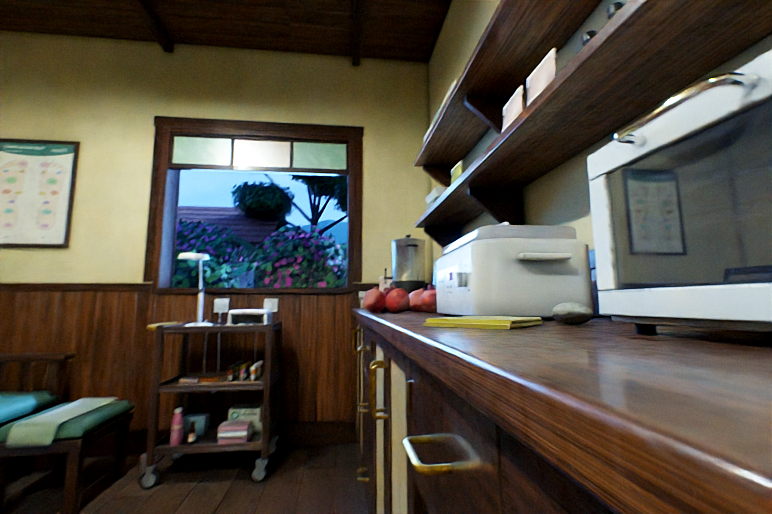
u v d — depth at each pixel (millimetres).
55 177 2451
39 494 1826
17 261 2367
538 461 232
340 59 2822
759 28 575
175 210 2719
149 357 2385
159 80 2630
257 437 2093
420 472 405
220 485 1904
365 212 2690
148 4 2314
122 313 2399
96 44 2609
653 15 547
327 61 2806
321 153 2731
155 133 2571
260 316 2310
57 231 2410
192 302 2461
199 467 2114
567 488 202
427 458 514
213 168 2601
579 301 756
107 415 1849
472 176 1244
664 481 108
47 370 2128
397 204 2727
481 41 1130
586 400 148
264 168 2646
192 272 3676
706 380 179
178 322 2313
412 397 621
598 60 649
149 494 1817
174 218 2668
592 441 138
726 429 111
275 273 3742
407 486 655
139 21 2462
